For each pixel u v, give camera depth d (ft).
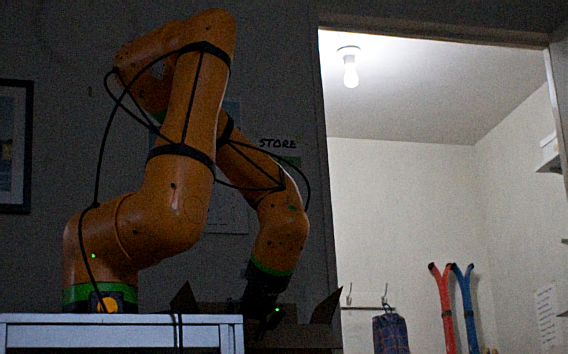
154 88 7.027
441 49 15.893
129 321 5.587
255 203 7.698
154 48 6.862
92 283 5.799
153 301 9.965
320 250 10.628
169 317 5.651
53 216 9.980
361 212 18.408
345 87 16.911
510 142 18.198
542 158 17.160
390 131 18.676
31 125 10.151
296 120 11.068
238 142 7.370
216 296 10.155
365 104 17.558
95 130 10.400
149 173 6.105
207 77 6.483
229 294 10.199
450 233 18.758
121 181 10.291
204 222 6.070
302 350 9.119
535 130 17.413
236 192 10.561
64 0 10.798
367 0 11.853
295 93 11.177
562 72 12.032
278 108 11.058
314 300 10.423
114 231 6.068
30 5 10.672
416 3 12.029
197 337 5.660
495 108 18.026
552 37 12.269
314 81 11.249
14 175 9.956
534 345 17.134
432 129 18.706
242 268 7.952
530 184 17.488
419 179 18.964
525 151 17.694
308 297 10.416
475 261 18.703
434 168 19.132
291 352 9.083
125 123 10.515
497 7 12.335
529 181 17.524
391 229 18.456
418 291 18.186
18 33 10.529
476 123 18.575
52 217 9.974
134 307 6.257
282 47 11.329
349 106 17.593
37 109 10.307
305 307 10.371
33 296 9.667
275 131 10.954
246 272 7.733
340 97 17.247
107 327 5.552
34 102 10.323
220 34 6.671
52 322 5.481
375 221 18.423
